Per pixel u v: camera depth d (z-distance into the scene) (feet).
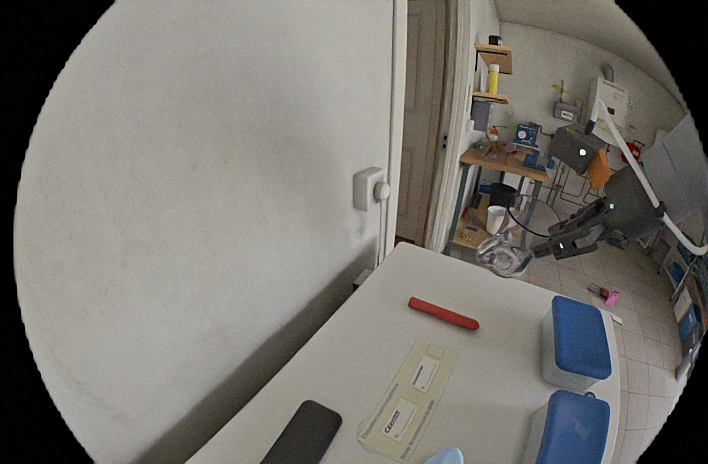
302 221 1.323
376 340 1.289
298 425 0.846
